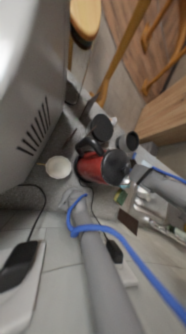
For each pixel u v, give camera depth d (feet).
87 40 0.710
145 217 2.142
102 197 1.530
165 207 2.645
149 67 6.936
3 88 0.280
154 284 0.338
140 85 6.640
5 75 0.282
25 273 0.473
